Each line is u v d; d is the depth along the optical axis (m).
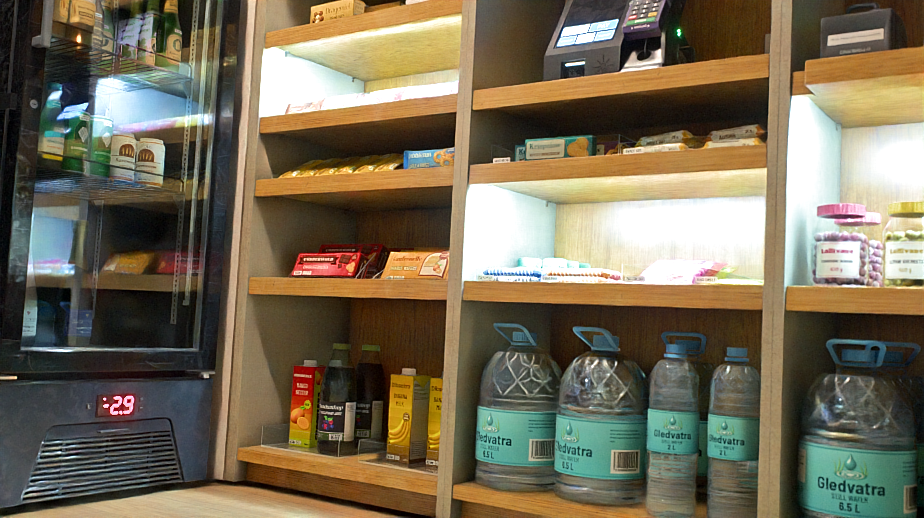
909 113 1.769
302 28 2.293
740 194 1.996
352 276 2.166
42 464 1.913
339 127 2.286
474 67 1.986
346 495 2.125
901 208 1.526
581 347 2.216
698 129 2.098
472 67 1.981
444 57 2.405
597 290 1.770
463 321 1.952
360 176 2.141
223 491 2.215
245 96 2.376
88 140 2.116
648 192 2.032
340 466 2.098
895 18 1.556
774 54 1.613
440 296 1.980
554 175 1.847
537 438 1.865
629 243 2.169
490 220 2.040
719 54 2.085
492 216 2.046
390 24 2.129
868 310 1.493
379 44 2.322
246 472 2.319
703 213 2.073
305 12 2.490
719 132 1.721
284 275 2.426
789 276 1.594
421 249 2.201
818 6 1.756
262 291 2.292
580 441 1.769
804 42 1.672
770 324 1.575
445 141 2.392
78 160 2.085
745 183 1.854
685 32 2.136
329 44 2.343
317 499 2.173
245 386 2.315
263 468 2.284
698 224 2.078
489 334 2.037
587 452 1.760
